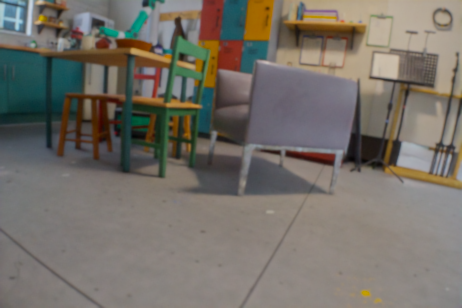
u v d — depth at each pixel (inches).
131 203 46.31
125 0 153.31
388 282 31.04
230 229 41.33
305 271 32.33
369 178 86.51
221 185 62.03
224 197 54.66
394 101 99.85
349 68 105.59
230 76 73.12
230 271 30.92
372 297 28.11
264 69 50.16
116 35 88.70
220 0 111.87
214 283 28.49
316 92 54.89
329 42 106.78
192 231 39.32
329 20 97.17
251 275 30.58
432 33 88.87
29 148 74.01
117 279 27.01
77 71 130.02
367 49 101.11
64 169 59.59
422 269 34.25
